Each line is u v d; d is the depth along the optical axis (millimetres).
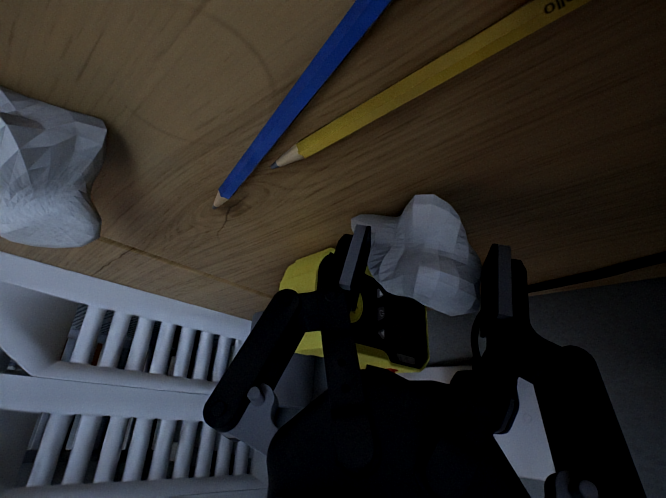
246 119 147
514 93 127
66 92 140
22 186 129
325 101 136
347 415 116
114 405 333
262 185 188
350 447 110
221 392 132
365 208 202
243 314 439
